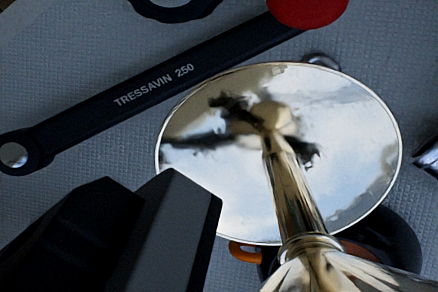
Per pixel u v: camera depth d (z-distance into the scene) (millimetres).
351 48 428
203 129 149
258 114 147
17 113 517
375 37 421
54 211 56
